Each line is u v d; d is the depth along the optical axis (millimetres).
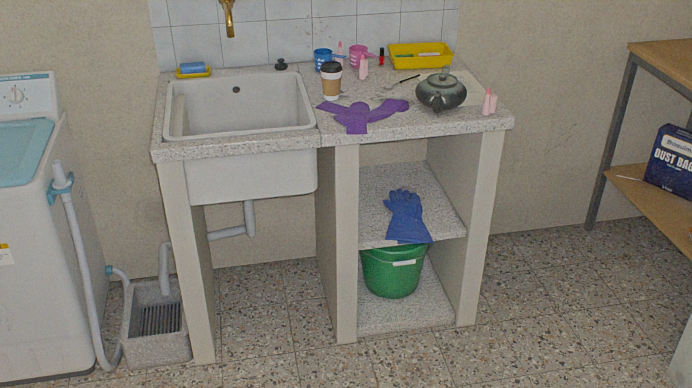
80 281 1979
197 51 2042
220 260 2537
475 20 2181
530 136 2498
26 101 1931
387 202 2166
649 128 2593
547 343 2224
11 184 1633
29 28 1911
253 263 2578
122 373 2108
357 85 1975
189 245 1856
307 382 2079
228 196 1800
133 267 2472
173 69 2060
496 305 2382
